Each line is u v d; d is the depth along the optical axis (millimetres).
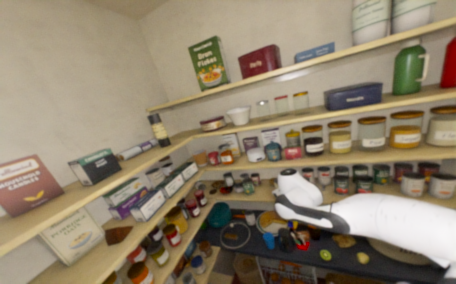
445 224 270
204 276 1021
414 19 582
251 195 1134
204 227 1380
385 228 333
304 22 824
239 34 943
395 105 635
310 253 992
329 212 421
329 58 644
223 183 1358
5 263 528
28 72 623
